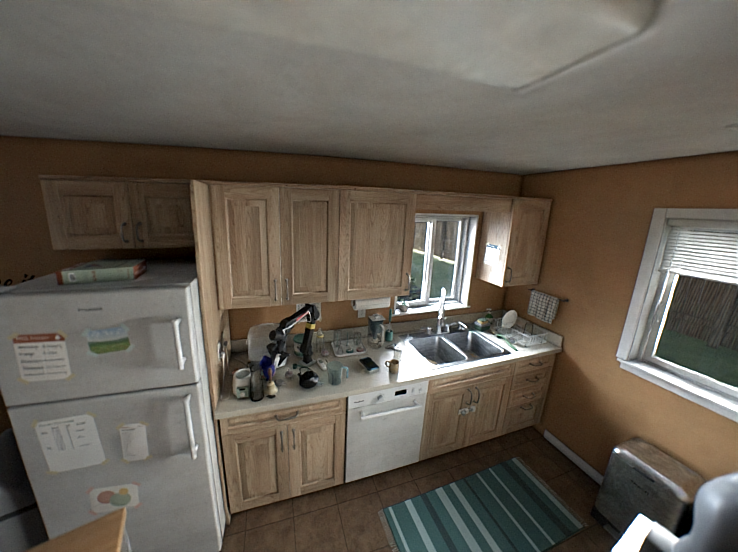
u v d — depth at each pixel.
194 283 1.180
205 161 1.641
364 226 1.702
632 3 0.357
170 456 1.197
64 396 1.017
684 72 0.592
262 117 1.047
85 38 0.537
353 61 0.624
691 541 0.620
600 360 1.825
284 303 1.650
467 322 2.530
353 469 1.723
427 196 1.823
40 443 1.022
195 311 1.179
